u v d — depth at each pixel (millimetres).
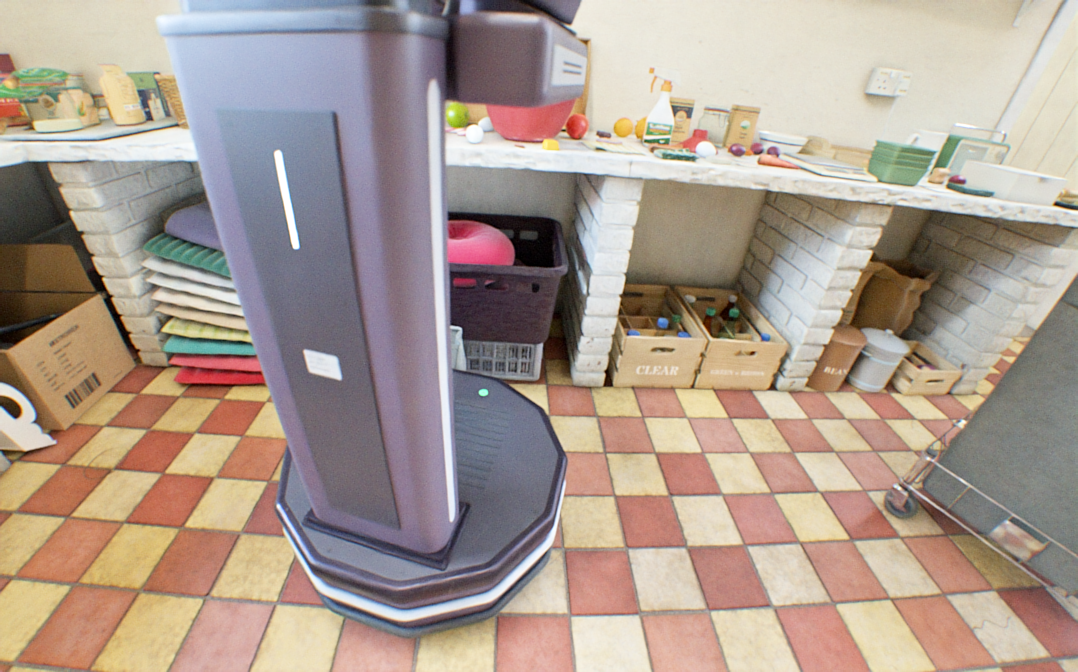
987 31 1325
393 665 750
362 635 789
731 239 1758
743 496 1136
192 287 1262
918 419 1452
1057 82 2003
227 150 373
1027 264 1323
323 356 484
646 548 998
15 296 1235
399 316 433
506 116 1097
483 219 1577
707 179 1086
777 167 1189
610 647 803
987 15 1298
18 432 1009
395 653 768
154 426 1192
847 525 1062
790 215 1504
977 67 1388
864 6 1295
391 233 385
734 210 1689
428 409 516
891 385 1621
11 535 863
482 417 986
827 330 1391
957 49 1358
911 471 1033
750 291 1765
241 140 364
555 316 1912
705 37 1355
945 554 991
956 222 1578
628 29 1343
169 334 1411
